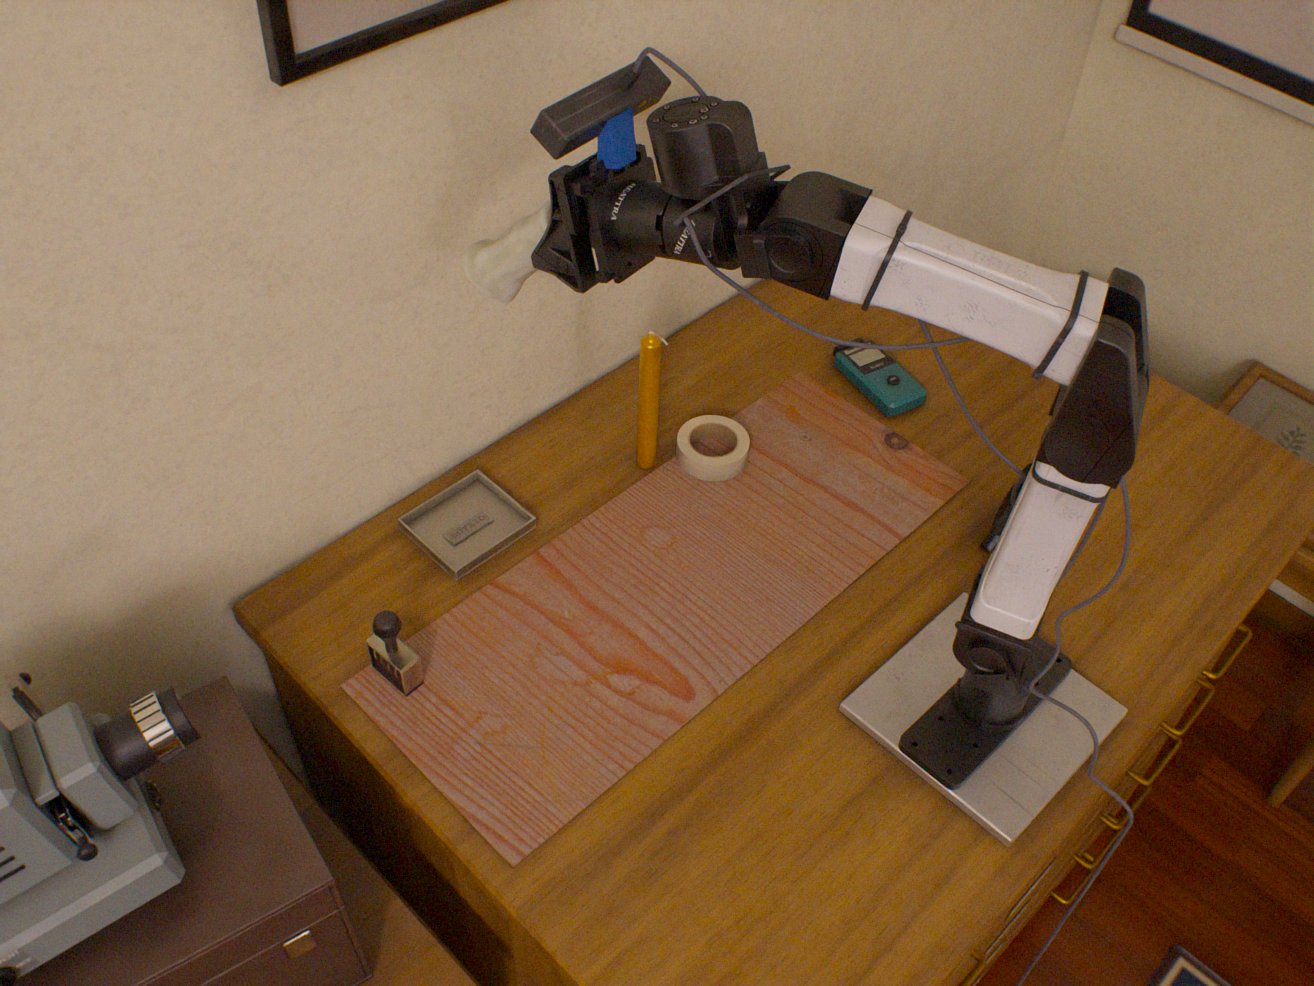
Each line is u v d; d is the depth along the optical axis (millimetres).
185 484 1087
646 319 1483
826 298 851
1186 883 1933
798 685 1157
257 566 1217
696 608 1215
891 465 1365
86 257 889
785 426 1404
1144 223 2085
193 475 1088
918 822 1058
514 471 1344
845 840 1045
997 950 1543
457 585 1229
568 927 982
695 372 1470
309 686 1137
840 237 811
